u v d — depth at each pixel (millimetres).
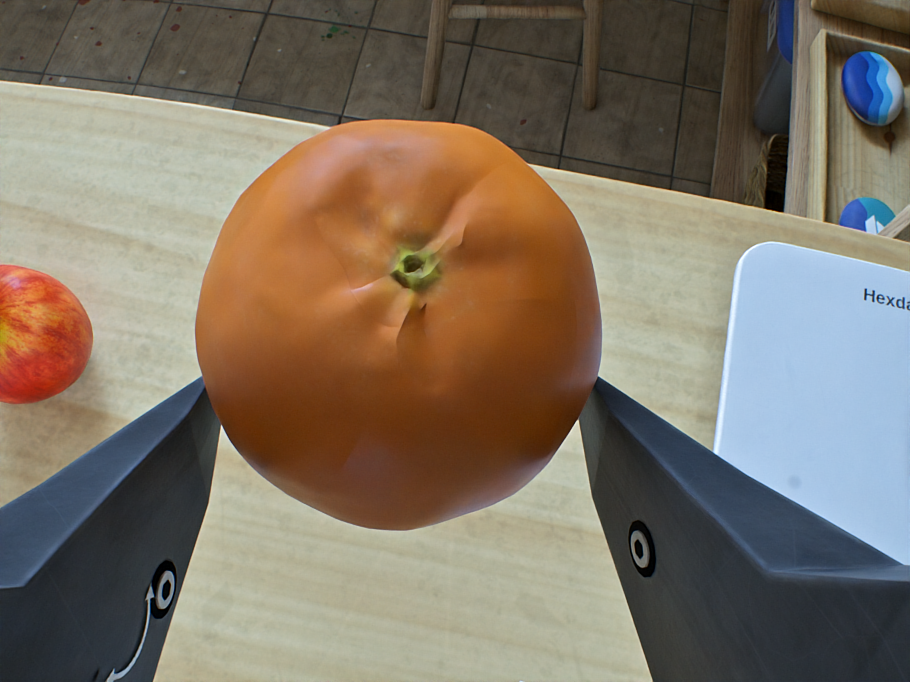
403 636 334
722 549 85
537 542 345
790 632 73
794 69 896
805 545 81
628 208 387
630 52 1358
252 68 1342
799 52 891
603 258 380
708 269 379
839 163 846
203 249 379
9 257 378
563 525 347
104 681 89
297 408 91
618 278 377
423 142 97
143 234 381
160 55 1349
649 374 365
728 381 346
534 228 95
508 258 94
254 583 339
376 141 97
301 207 93
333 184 94
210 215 384
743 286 357
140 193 387
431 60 1217
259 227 95
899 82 842
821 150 818
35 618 73
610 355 367
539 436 99
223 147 394
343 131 101
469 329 91
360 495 97
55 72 1342
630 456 107
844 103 867
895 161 848
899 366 348
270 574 340
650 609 105
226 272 96
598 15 1133
